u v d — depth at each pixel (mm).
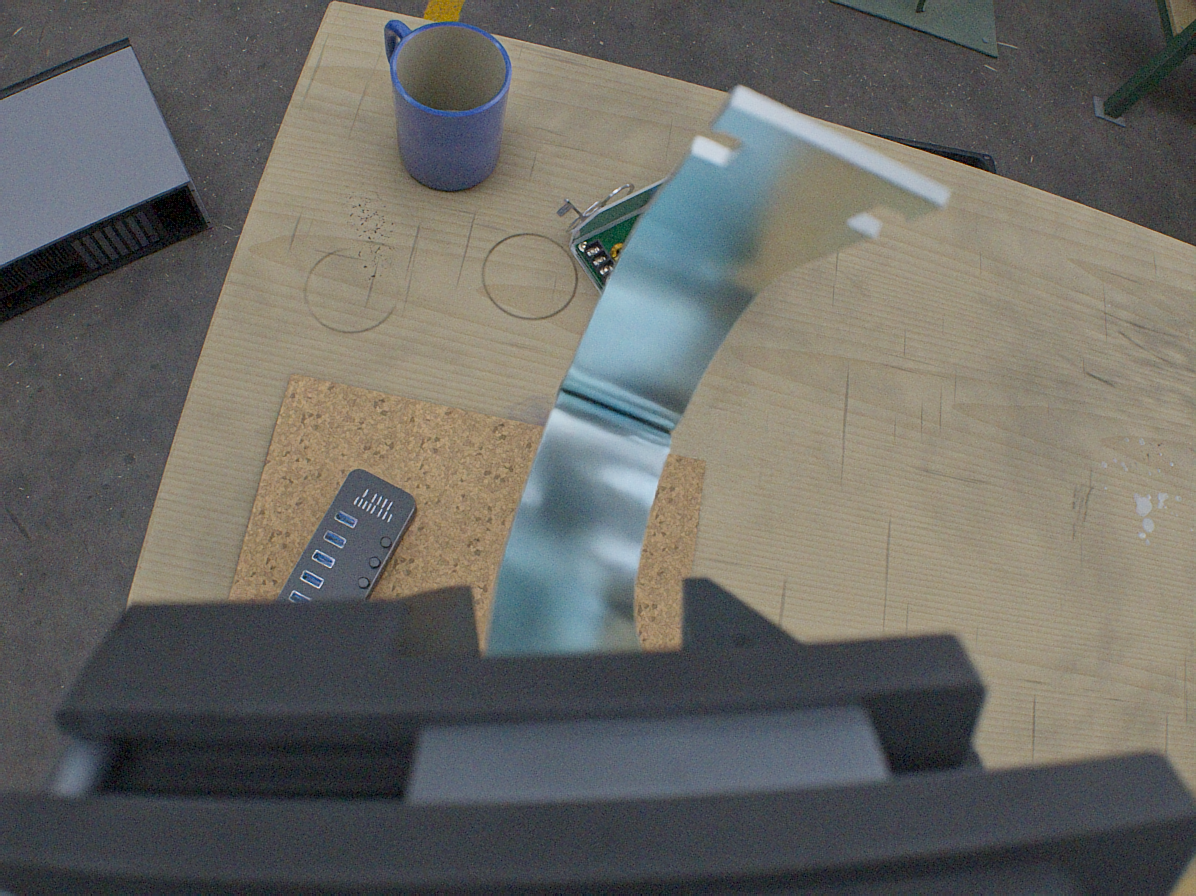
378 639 79
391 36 558
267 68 1606
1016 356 662
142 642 79
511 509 548
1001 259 686
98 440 1355
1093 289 699
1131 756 63
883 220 672
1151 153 2034
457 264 590
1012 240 695
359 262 577
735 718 73
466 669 75
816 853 57
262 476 523
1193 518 656
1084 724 586
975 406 641
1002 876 58
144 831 59
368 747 78
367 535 504
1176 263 732
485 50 548
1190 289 727
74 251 1340
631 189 613
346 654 77
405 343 568
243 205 1518
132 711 71
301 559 493
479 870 57
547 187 621
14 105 1314
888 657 75
